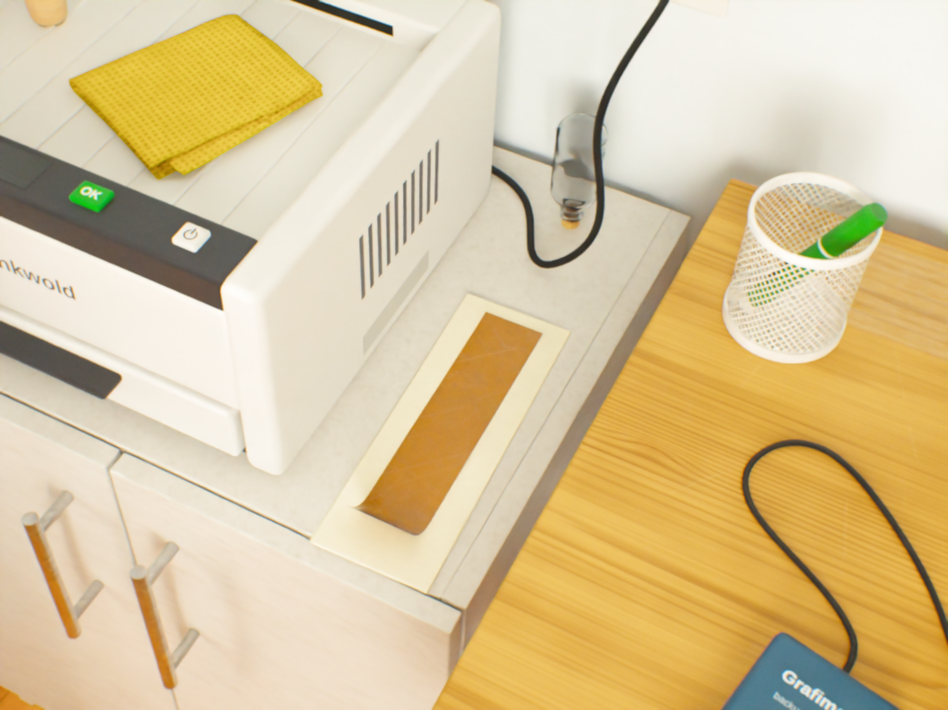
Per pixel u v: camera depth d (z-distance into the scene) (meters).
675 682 0.743
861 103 0.969
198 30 0.958
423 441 0.939
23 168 0.839
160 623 0.977
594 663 0.749
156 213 0.817
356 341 0.944
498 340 1.001
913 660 0.756
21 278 0.887
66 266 0.848
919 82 0.936
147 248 0.798
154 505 0.930
